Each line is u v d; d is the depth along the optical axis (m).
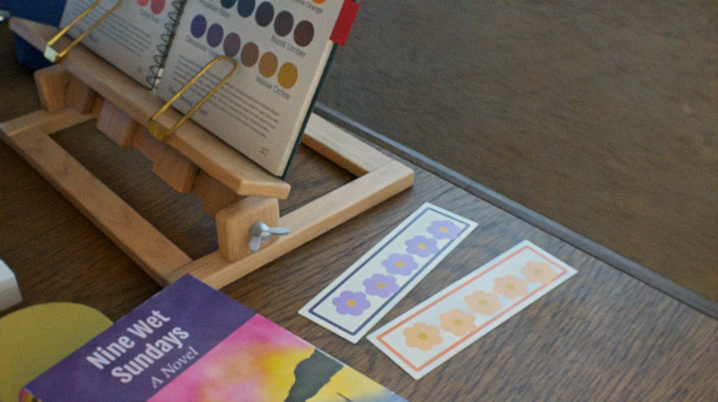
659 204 0.959
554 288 0.546
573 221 1.063
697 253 0.950
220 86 0.536
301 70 0.508
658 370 0.488
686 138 0.899
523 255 0.573
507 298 0.537
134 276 0.552
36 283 0.546
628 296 0.540
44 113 0.701
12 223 0.599
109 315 0.522
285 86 0.516
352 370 0.404
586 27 0.931
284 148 0.513
